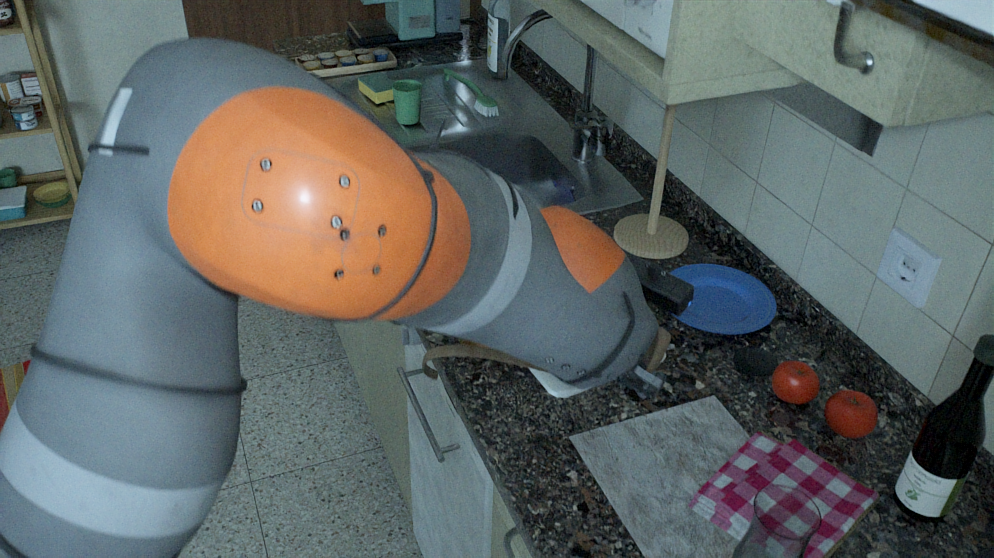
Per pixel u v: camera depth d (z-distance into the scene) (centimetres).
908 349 127.2
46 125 299.9
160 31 324.0
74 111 328.4
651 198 176.9
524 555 126.5
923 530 110.9
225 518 220.1
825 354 138.5
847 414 120.6
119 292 51.0
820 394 131.0
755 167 152.3
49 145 331.9
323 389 259.0
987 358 98.0
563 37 212.4
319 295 46.5
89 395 49.2
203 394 52.1
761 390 131.4
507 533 121.6
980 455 116.5
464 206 56.1
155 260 51.8
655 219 161.5
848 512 110.5
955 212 114.6
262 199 43.7
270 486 228.8
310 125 45.0
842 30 76.4
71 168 308.9
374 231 46.0
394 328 182.3
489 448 120.5
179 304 53.1
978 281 113.4
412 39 237.9
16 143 327.0
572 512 111.9
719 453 120.6
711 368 135.2
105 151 50.7
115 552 50.7
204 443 51.6
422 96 215.1
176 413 50.4
